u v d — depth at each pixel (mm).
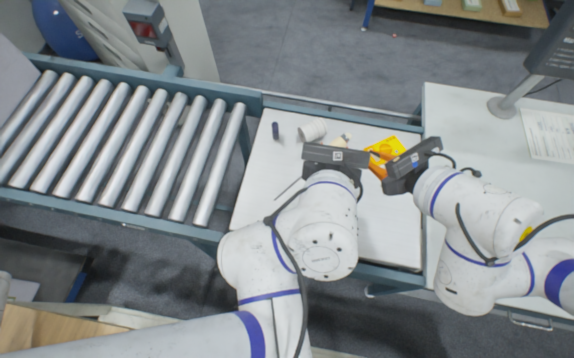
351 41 2197
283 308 410
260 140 951
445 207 480
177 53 1117
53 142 959
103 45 1623
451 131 977
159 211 850
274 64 2081
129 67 1580
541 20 2057
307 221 394
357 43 2188
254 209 845
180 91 1043
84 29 1658
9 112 976
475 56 2141
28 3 1889
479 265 457
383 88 1993
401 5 2112
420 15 2341
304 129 899
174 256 1479
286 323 402
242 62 2086
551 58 671
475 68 2087
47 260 1271
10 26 1810
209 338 325
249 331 363
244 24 2267
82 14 1453
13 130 971
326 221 385
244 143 1271
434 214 508
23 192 867
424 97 1046
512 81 2036
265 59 2102
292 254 398
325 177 484
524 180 899
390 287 1085
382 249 798
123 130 968
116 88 1044
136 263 1461
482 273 460
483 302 485
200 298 1393
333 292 1412
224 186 1654
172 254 1483
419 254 794
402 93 1976
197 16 1393
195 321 344
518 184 892
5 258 1273
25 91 1017
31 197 860
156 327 315
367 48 2165
